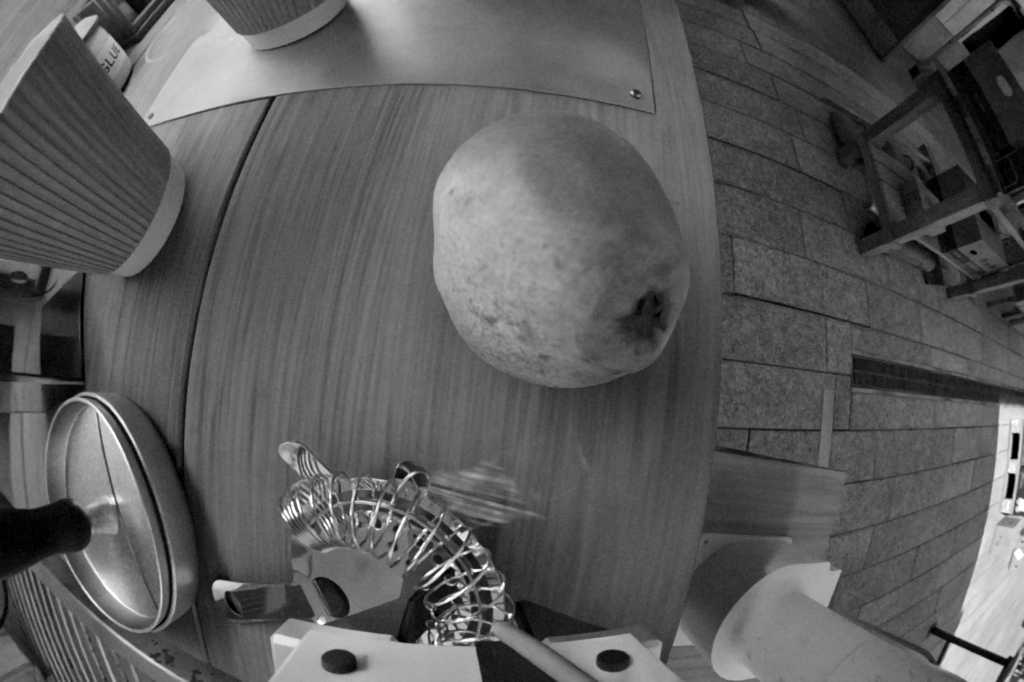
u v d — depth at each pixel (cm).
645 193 5.9
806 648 14.2
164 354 11.7
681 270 6.1
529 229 5.9
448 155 13.5
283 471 11.6
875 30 135.3
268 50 13.8
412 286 12.7
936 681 5.2
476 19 14.6
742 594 21.2
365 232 12.9
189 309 12.1
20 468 9.3
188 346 12.0
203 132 13.1
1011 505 95.0
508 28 14.6
